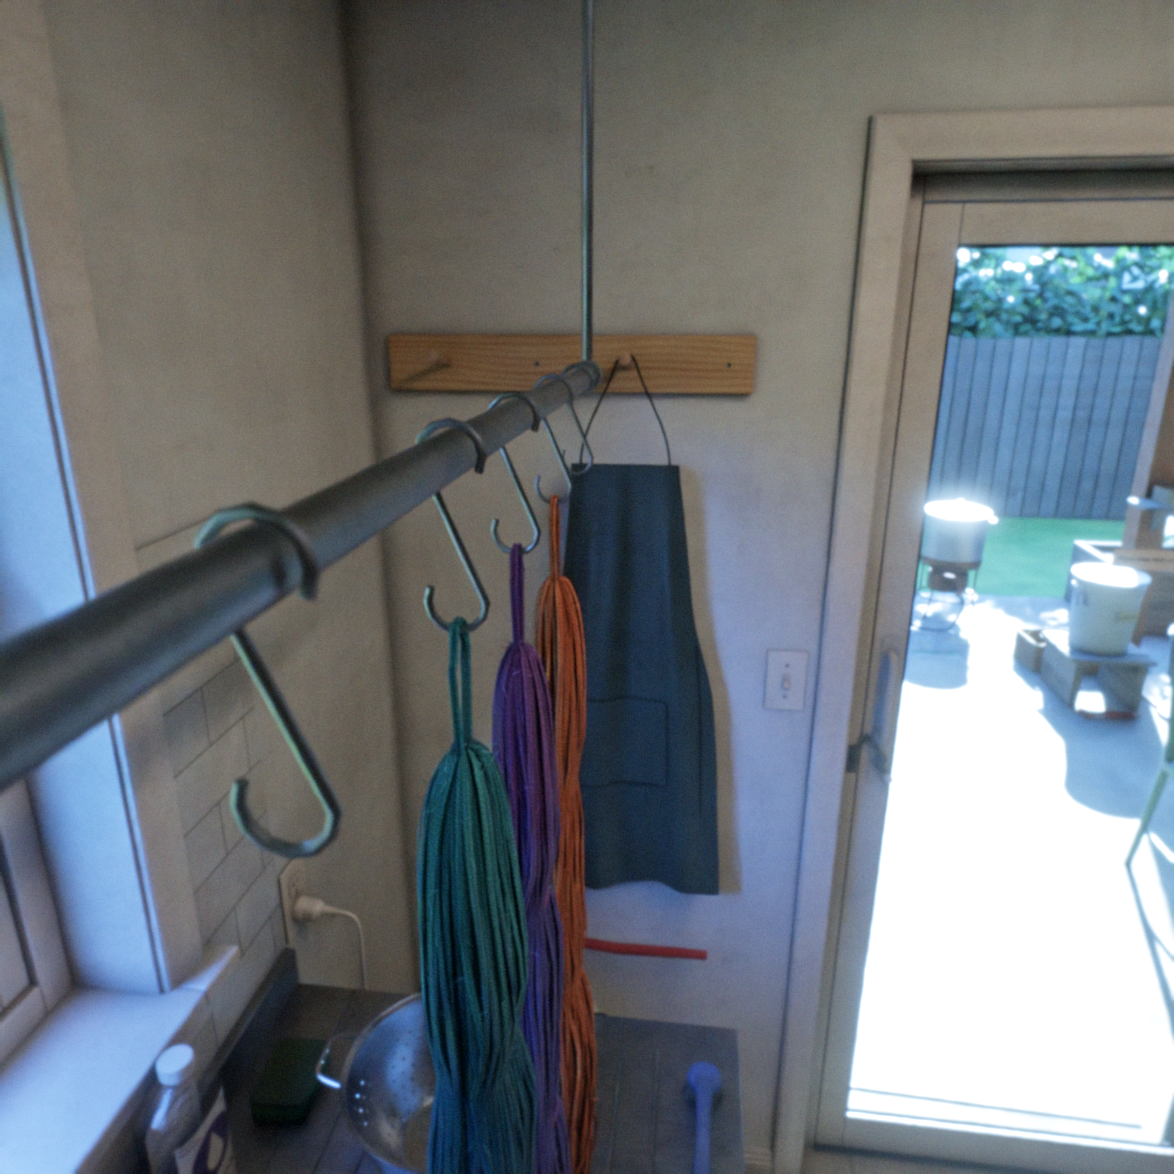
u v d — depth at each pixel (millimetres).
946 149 1210
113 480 783
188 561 165
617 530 1391
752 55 1216
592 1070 801
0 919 832
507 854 416
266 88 1056
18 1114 779
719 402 1371
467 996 385
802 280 1299
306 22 1153
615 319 1353
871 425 1340
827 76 1211
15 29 655
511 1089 429
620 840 1582
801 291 1304
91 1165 748
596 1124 821
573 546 1418
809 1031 1720
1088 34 1156
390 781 1616
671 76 1237
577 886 695
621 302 1344
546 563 1496
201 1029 987
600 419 1405
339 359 1305
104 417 767
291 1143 975
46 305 701
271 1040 1113
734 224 1287
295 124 1134
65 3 721
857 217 1262
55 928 894
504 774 501
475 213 1332
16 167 666
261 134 1049
